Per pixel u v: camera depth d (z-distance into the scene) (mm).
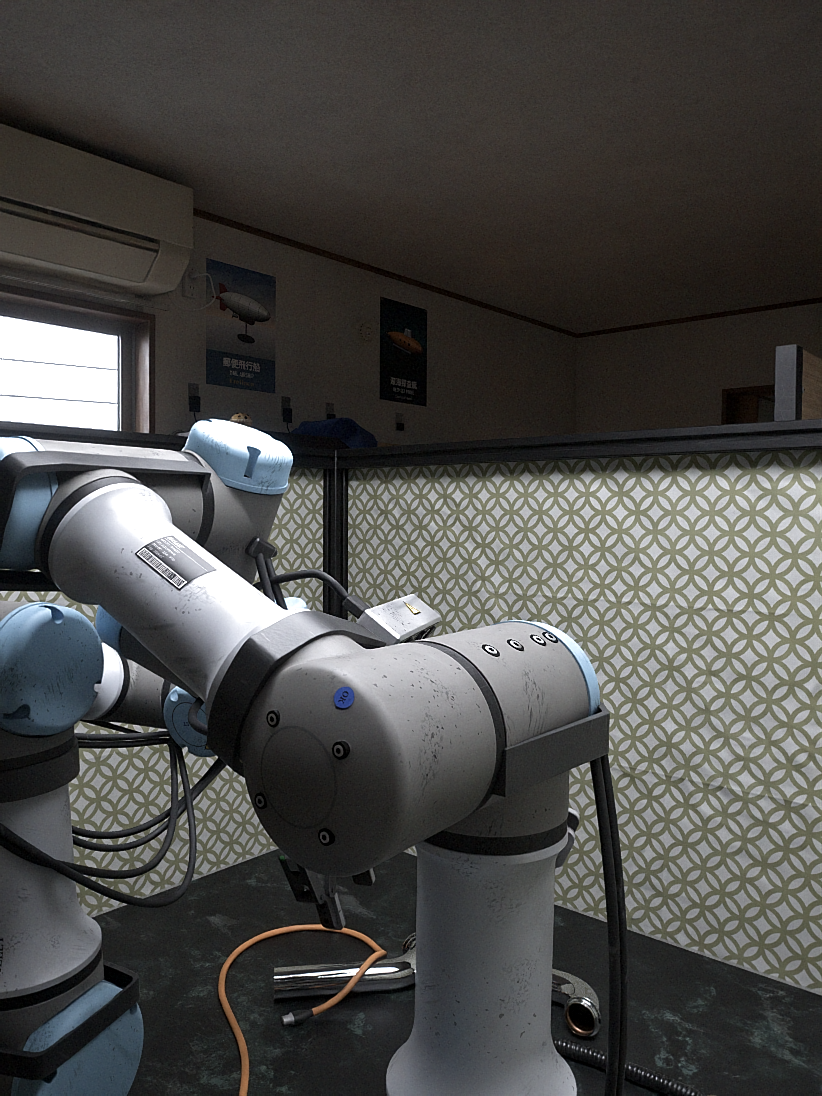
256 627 321
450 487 1238
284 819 291
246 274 2954
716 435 956
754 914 962
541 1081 375
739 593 967
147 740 655
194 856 592
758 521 951
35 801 485
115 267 2408
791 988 930
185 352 2780
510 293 3823
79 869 503
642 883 1053
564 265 3388
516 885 365
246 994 915
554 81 1948
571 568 1110
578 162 2398
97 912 1092
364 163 2418
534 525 1145
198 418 2826
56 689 476
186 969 964
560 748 357
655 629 1035
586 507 1093
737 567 968
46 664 469
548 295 3851
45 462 375
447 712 303
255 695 304
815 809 917
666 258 3280
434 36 1768
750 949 966
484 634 374
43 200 2160
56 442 407
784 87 1957
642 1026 860
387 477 1319
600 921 1088
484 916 364
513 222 2897
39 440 402
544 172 2471
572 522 1107
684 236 3020
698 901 1006
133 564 360
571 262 3347
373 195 2662
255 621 328
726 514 974
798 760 928
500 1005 366
